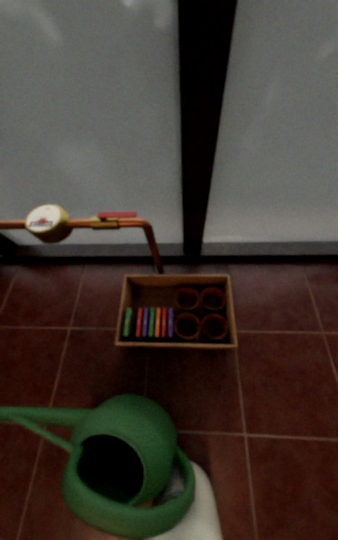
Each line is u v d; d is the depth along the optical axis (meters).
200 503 0.352
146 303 0.662
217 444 0.494
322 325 0.605
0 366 0.608
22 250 0.747
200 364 0.577
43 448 0.512
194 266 0.722
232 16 0.208
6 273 0.757
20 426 0.536
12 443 0.521
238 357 0.579
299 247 0.681
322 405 0.517
